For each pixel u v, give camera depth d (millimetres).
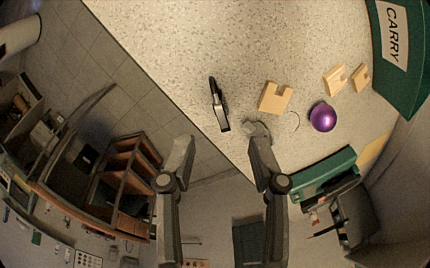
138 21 101
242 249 1026
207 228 1446
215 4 98
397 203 198
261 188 70
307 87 159
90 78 878
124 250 1441
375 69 115
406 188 155
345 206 543
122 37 109
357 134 229
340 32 101
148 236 949
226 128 142
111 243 1340
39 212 594
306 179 272
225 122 137
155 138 1397
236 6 99
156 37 116
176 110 1184
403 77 59
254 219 1249
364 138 243
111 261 1095
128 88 1003
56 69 709
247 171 285
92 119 1174
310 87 159
